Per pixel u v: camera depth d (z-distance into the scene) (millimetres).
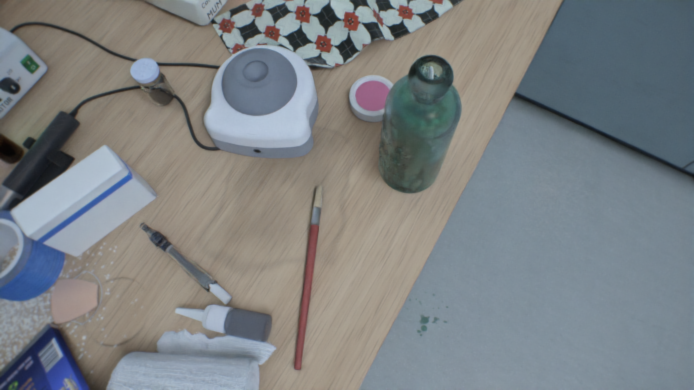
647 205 1298
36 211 388
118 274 442
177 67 530
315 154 485
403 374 1147
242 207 465
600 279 1224
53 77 528
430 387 1135
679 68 985
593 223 1281
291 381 404
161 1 534
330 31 529
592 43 1050
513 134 1388
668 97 1062
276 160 484
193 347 414
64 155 475
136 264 445
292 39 535
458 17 549
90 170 401
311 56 526
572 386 1128
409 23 544
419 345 1171
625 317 1186
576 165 1347
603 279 1224
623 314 1189
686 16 883
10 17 563
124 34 549
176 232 457
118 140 496
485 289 1220
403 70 522
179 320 425
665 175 1330
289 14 534
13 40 474
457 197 465
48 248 425
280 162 483
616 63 1061
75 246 435
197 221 460
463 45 534
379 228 454
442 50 532
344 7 515
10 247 452
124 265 445
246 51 451
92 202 406
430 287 1225
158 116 506
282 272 440
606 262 1240
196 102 512
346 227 455
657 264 1235
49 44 546
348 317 424
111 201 423
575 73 1150
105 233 454
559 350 1160
